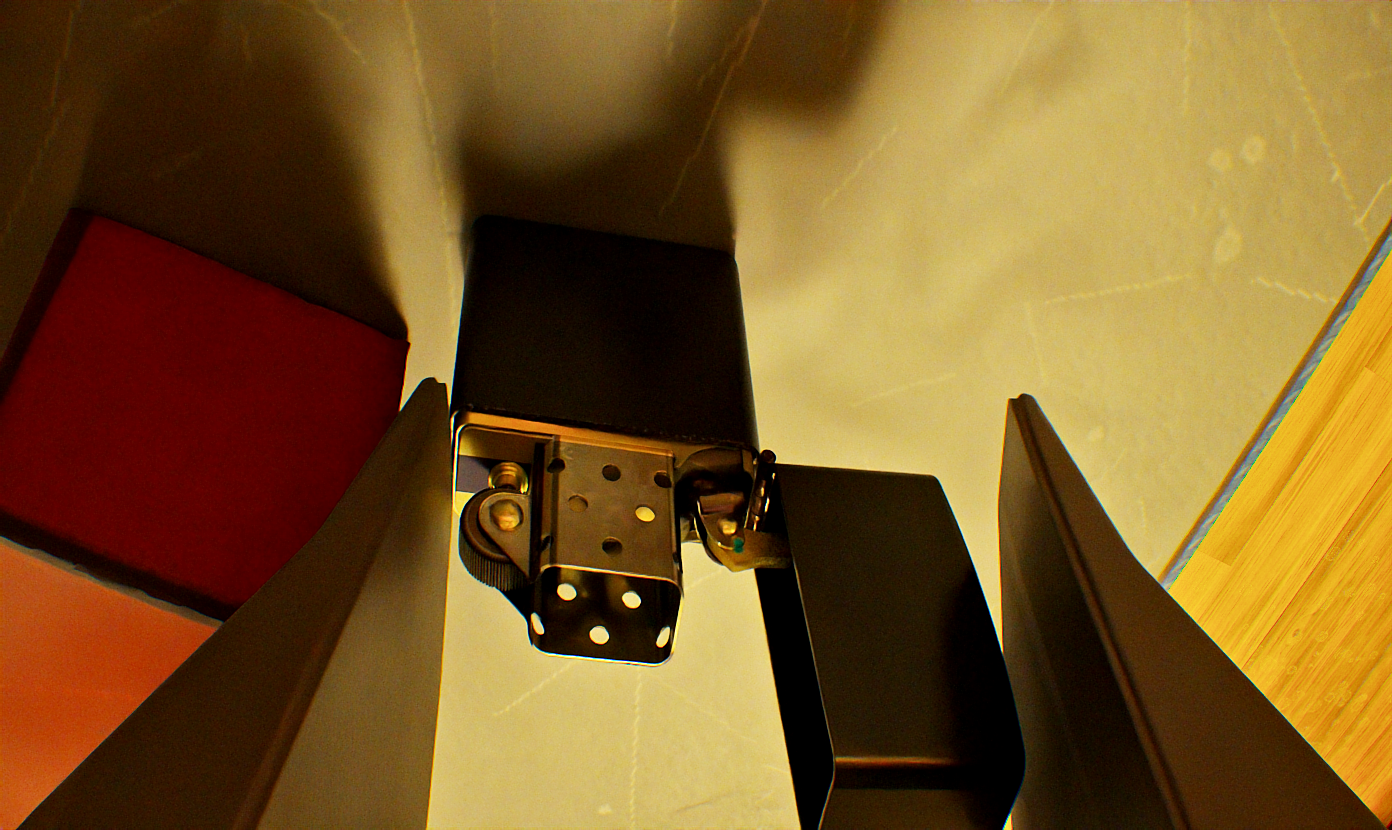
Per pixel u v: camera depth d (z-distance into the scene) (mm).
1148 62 173
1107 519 127
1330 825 95
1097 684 115
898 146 177
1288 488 1245
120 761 100
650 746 234
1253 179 182
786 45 169
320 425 170
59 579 140
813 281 187
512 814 241
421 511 139
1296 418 1201
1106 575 120
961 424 202
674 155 176
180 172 173
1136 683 108
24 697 149
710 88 172
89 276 166
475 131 173
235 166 173
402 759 134
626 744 233
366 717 122
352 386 177
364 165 174
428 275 184
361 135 172
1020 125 177
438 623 147
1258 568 1296
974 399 199
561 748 233
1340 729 1434
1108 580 120
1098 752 114
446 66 168
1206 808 97
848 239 184
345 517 127
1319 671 1381
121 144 170
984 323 193
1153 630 114
